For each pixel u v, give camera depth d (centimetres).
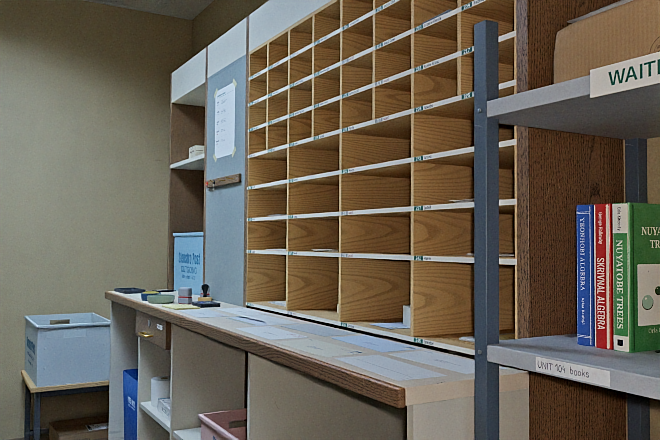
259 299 242.0
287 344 153.2
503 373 121.1
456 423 113.8
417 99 156.1
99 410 359.7
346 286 183.5
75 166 357.0
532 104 102.5
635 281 103.5
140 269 372.8
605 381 90.0
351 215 181.7
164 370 270.2
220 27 350.0
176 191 328.3
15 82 343.3
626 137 130.9
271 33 226.4
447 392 113.0
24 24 346.2
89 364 311.3
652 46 96.5
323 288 217.7
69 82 356.6
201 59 289.9
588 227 109.6
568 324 128.5
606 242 106.5
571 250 129.5
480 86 112.5
